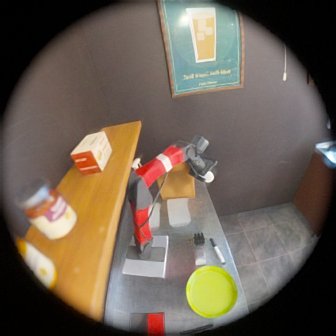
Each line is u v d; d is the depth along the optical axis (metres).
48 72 0.428
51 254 0.242
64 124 0.500
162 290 0.583
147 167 0.509
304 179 1.379
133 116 0.978
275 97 0.933
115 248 0.717
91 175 0.437
